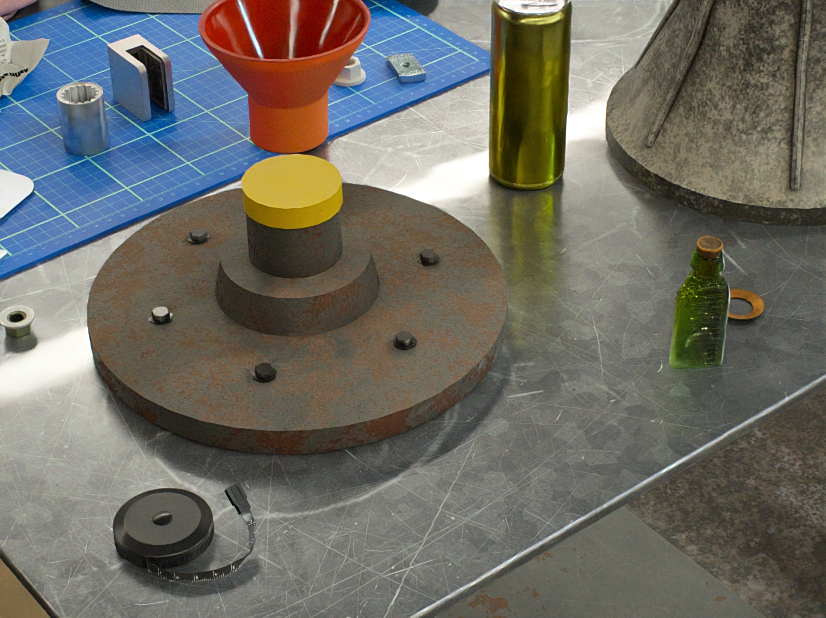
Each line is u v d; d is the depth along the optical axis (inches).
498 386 41.65
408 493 38.75
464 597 36.63
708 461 90.27
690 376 41.89
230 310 42.05
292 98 48.24
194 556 37.13
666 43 48.65
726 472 89.60
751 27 46.03
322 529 37.88
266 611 36.00
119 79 51.29
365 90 52.46
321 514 38.25
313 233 41.05
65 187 48.40
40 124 51.05
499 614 70.20
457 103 52.04
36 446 40.08
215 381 40.37
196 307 42.52
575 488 38.84
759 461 90.24
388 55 54.14
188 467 39.48
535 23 45.17
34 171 49.06
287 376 40.46
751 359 42.38
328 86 48.68
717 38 46.74
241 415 39.58
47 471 39.41
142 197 47.98
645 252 45.94
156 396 40.18
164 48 54.59
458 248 44.57
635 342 42.94
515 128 47.05
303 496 38.70
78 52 54.43
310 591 36.43
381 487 38.91
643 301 44.26
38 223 47.02
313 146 49.81
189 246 44.61
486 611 70.33
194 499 37.99
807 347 42.73
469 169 49.18
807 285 44.74
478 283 43.41
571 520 38.04
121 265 44.17
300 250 41.20
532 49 45.58
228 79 53.04
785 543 85.54
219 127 50.85
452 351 41.29
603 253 45.92
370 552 37.32
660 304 44.15
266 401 39.86
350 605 36.11
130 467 39.49
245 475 39.26
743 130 46.68
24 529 37.95
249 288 41.46
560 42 45.77
